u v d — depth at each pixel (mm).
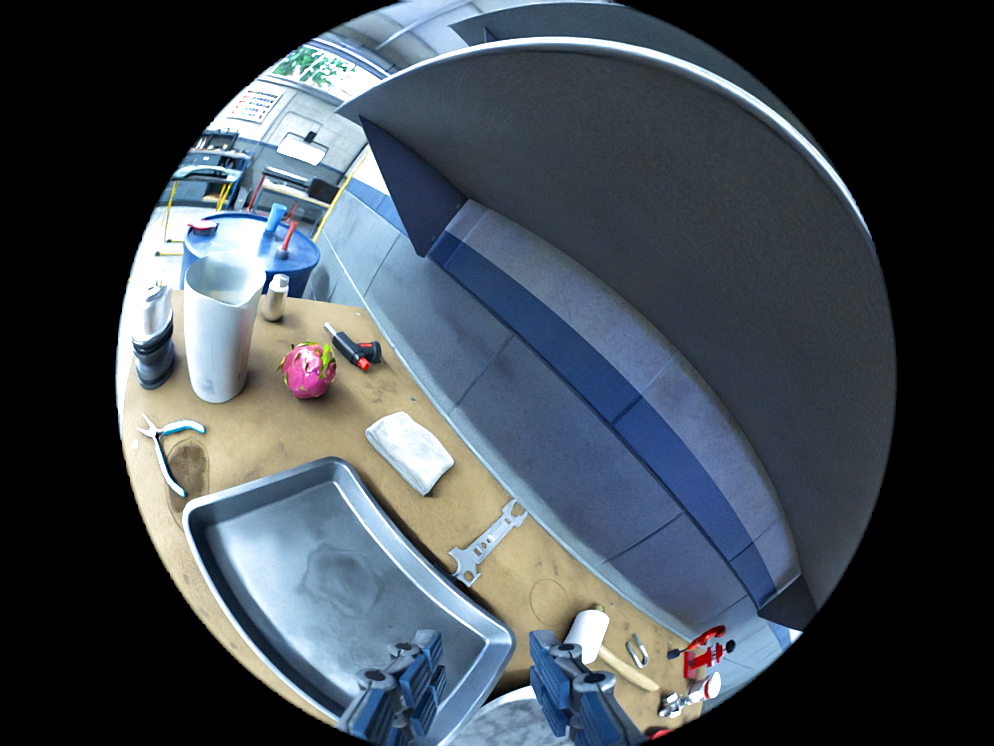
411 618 147
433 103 97
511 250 404
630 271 214
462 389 462
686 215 80
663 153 54
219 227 238
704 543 272
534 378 401
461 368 460
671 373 309
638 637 225
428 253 486
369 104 110
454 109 100
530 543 347
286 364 225
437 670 55
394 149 236
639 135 54
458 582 222
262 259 366
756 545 211
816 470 67
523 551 324
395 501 264
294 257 492
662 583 301
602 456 360
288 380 221
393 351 523
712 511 273
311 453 223
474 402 452
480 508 350
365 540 193
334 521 184
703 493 284
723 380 208
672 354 308
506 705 77
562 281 371
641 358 329
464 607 174
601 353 354
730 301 103
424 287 491
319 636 70
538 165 139
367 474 265
